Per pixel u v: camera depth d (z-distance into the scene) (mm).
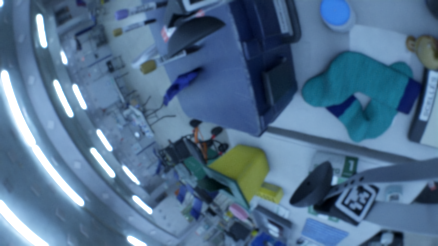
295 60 279
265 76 196
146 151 8931
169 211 10116
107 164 8528
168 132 4986
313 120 323
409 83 107
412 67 98
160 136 6896
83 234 1972
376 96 171
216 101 266
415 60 87
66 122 4855
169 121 4096
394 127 167
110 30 4643
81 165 3787
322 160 319
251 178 473
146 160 8762
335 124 282
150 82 3554
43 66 3387
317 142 358
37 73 2105
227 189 588
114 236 3304
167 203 10880
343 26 125
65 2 3954
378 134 198
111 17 3661
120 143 13763
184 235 7845
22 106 1549
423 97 88
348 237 392
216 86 243
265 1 187
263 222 1002
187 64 267
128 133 7778
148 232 6041
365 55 163
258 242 1045
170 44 70
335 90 221
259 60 196
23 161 1140
